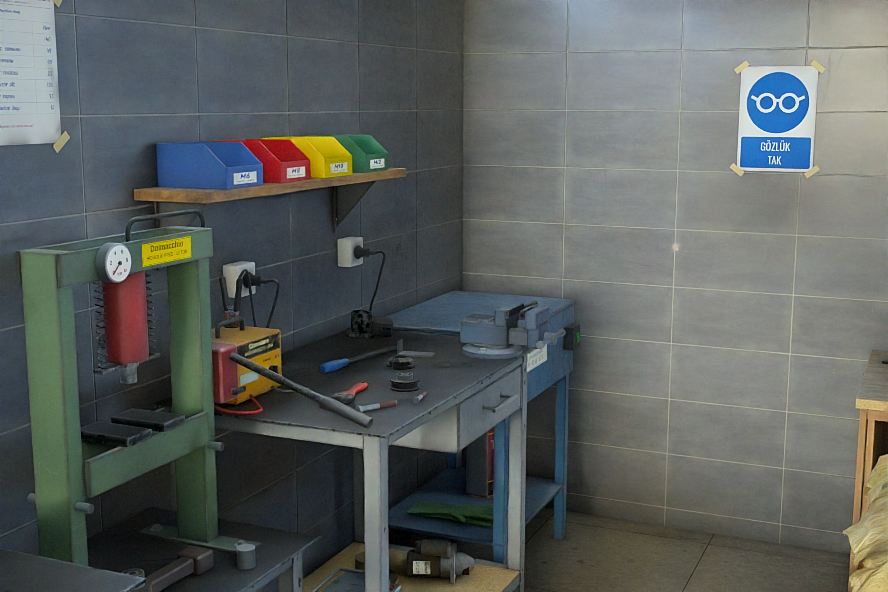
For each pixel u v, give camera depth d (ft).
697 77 12.724
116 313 6.951
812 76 12.223
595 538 13.322
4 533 7.429
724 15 12.500
